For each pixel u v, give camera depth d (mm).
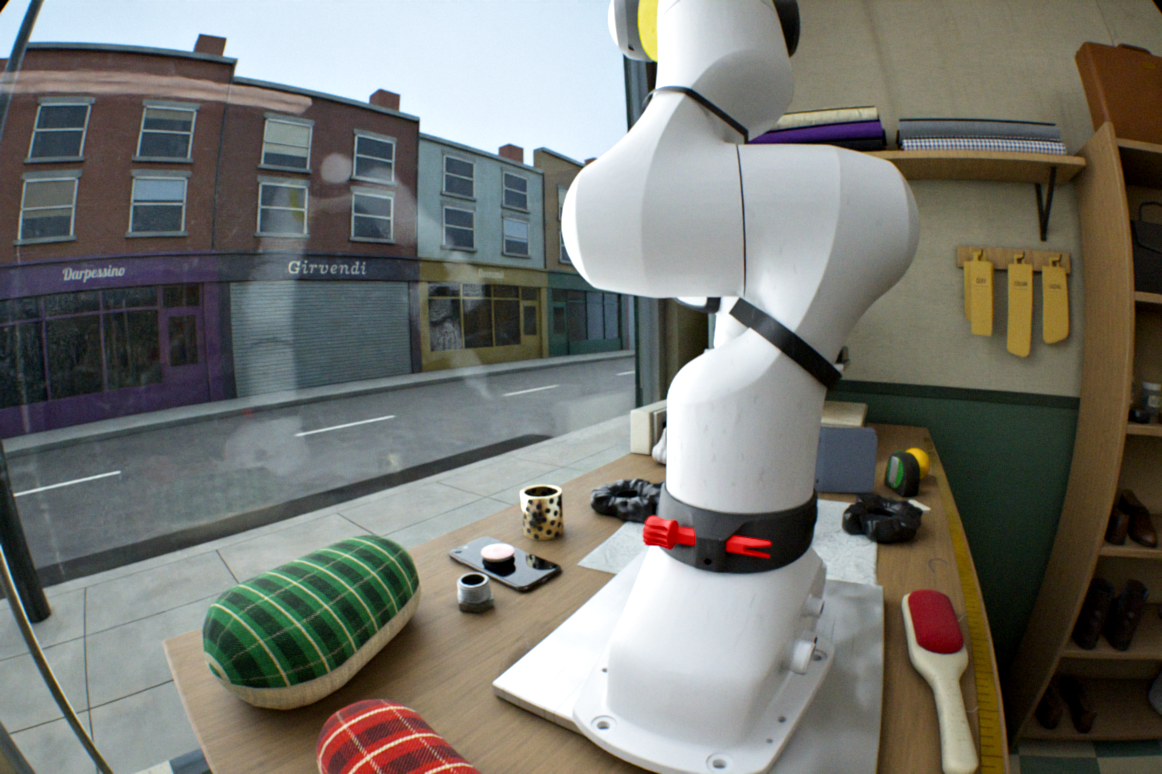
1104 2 451
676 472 318
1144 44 412
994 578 1032
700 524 288
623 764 250
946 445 1112
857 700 260
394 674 335
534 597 467
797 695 269
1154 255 519
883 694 273
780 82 280
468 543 581
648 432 997
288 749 233
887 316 1173
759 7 269
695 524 290
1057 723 690
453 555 548
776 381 269
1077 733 616
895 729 236
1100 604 633
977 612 336
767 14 272
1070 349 845
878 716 239
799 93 1185
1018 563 982
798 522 284
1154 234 510
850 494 700
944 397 1100
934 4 839
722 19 266
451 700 310
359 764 184
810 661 264
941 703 232
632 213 278
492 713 299
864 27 1001
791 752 228
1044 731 690
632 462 957
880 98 1043
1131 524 634
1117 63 436
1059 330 842
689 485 306
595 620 401
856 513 546
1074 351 837
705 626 260
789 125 1084
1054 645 721
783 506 284
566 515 691
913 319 1128
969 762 172
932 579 415
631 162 280
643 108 326
